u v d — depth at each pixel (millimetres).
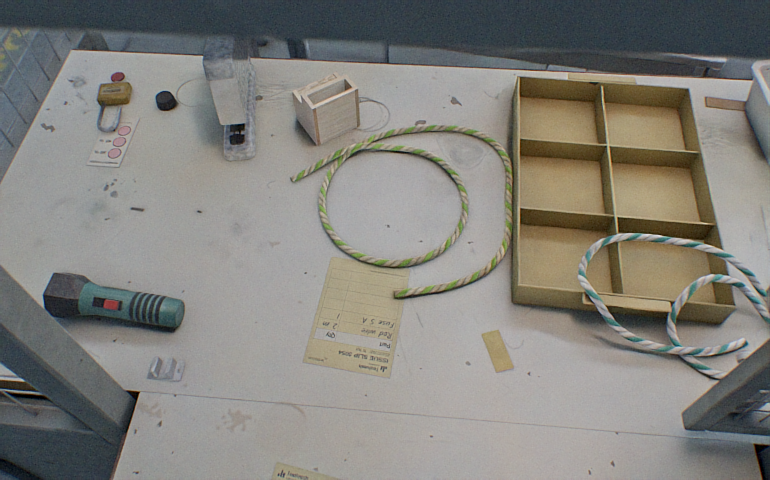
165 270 823
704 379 724
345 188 891
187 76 1028
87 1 226
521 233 837
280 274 815
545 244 826
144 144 947
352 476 674
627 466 673
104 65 1048
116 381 690
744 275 757
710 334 754
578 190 874
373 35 227
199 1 221
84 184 907
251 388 731
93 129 967
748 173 888
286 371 741
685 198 862
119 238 853
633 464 674
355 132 950
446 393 722
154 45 2441
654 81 995
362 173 905
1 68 2389
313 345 758
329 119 908
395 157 921
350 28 225
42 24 237
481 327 767
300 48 1559
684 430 692
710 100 968
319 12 221
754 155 906
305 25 226
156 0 223
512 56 1092
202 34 233
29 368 559
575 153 894
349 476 674
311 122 906
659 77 1000
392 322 773
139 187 901
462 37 224
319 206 865
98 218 872
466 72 1017
